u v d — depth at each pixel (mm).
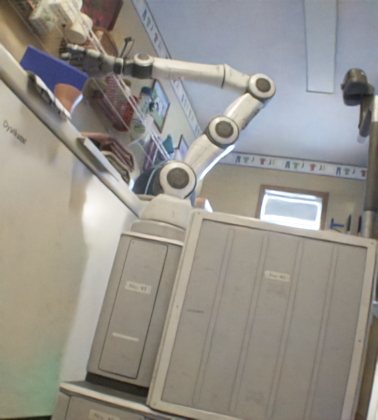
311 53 2964
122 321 1245
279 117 3985
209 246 1132
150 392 1038
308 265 1085
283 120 4017
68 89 1288
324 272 1075
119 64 1537
